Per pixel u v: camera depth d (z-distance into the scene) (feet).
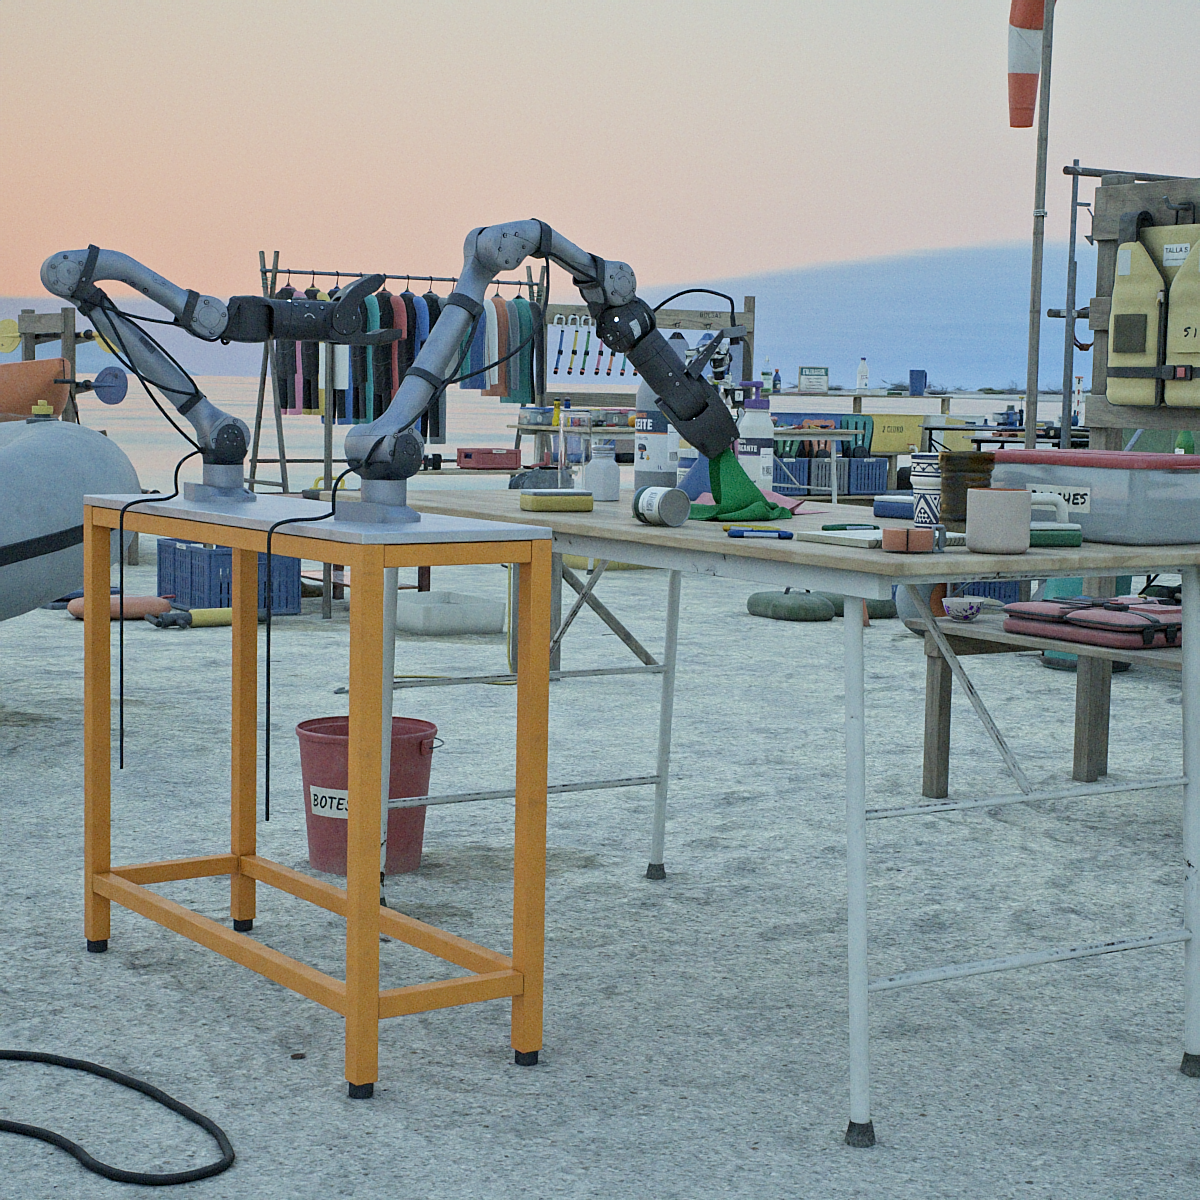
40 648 25.170
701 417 11.113
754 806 16.591
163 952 12.062
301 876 11.995
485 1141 9.173
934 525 9.091
